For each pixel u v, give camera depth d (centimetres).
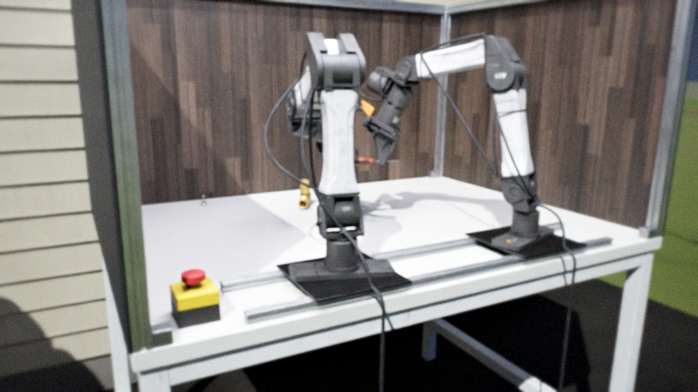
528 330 261.2
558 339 252.5
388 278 99.3
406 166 206.5
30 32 170.3
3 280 181.0
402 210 159.9
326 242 99.6
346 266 98.9
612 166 146.2
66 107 179.4
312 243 127.8
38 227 183.2
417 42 197.2
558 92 159.6
